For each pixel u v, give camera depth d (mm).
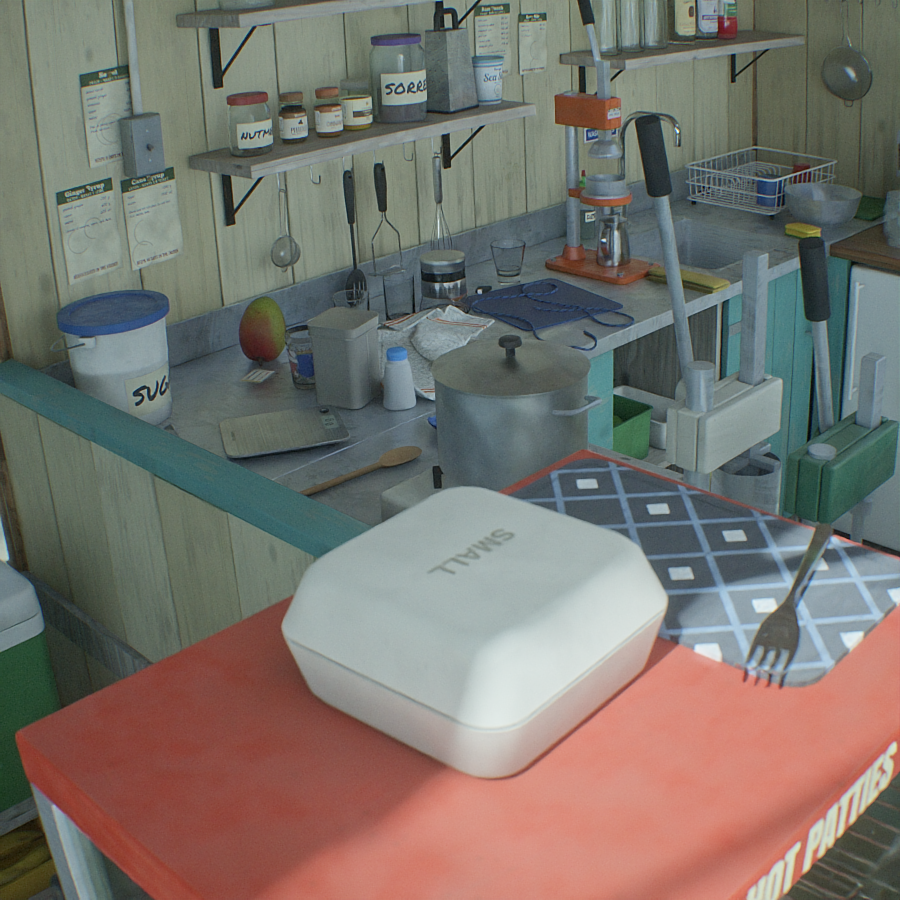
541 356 1800
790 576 723
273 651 686
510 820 551
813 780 560
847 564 731
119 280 2517
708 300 2936
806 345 3398
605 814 551
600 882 510
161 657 2171
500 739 552
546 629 567
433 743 580
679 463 1546
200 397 2476
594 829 542
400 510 1864
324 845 540
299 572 1738
